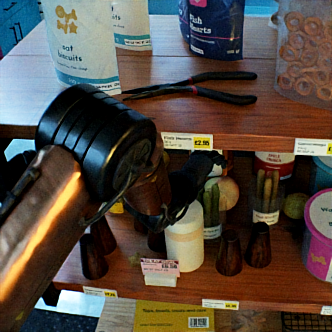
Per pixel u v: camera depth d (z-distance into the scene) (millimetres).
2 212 380
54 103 410
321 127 596
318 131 589
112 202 421
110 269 886
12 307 377
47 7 648
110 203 421
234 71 736
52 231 386
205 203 878
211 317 1121
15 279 373
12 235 377
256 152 1030
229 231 837
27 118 642
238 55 764
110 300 1183
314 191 1004
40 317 1758
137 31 792
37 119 638
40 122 409
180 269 871
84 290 857
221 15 722
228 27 730
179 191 745
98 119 400
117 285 853
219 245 930
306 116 619
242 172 1120
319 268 825
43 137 409
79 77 675
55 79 738
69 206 391
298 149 587
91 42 636
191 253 844
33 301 408
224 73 707
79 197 396
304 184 1073
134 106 657
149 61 777
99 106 410
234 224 977
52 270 412
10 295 372
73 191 391
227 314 1136
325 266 811
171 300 841
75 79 682
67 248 418
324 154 586
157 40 851
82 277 870
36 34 910
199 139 598
